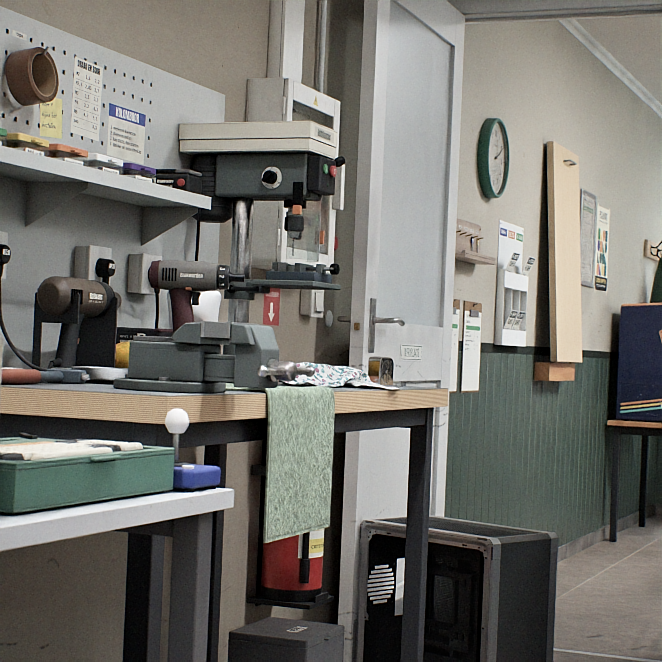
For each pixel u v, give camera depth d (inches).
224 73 139.66
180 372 87.92
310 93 147.52
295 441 97.68
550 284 250.23
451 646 160.45
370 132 160.14
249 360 86.34
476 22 194.96
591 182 286.93
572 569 262.26
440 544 162.09
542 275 254.16
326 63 162.49
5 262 102.30
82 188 106.81
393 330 169.62
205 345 88.07
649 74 311.04
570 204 261.27
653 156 347.05
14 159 96.66
